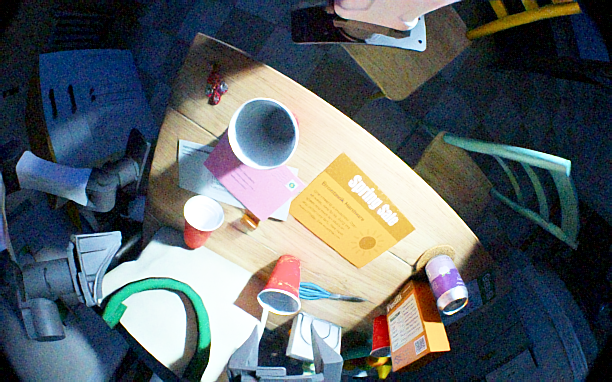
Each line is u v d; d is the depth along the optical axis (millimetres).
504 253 1167
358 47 473
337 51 843
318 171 337
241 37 858
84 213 1090
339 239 388
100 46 871
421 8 62
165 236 426
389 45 227
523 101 692
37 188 164
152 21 808
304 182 349
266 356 1567
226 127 326
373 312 484
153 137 1087
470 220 639
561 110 572
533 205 943
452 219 335
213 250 460
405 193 330
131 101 930
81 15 445
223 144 335
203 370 212
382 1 66
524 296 839
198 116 323
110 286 256
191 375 200
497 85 717
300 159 333
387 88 512
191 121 329
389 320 414
